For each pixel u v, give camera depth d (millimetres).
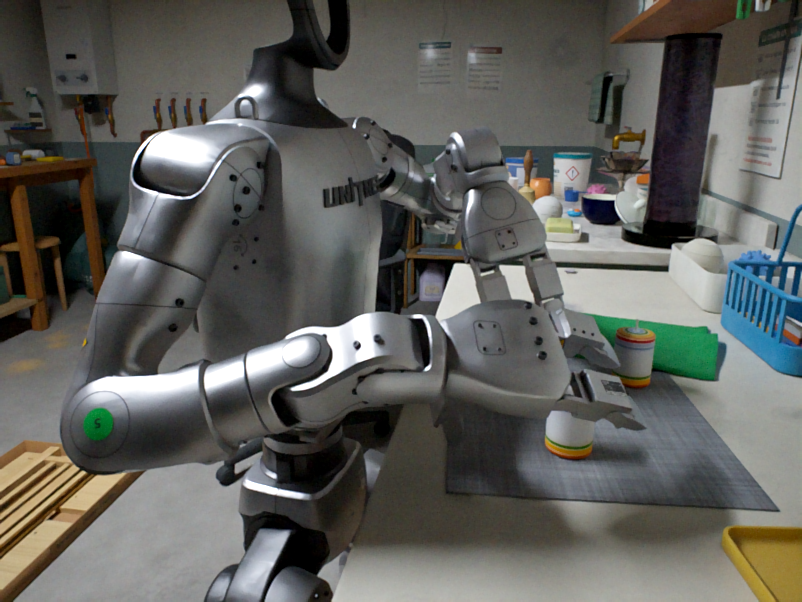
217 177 431
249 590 581
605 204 1443
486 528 445
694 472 511
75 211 4005
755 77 1286
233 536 1742
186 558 1656
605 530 443
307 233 518
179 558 1656
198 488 1965
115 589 1548
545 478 503
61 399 2576
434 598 381
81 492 1906
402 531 442
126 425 400
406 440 565
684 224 1238
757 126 1263
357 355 396
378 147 700
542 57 3583
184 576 1592
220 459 416
